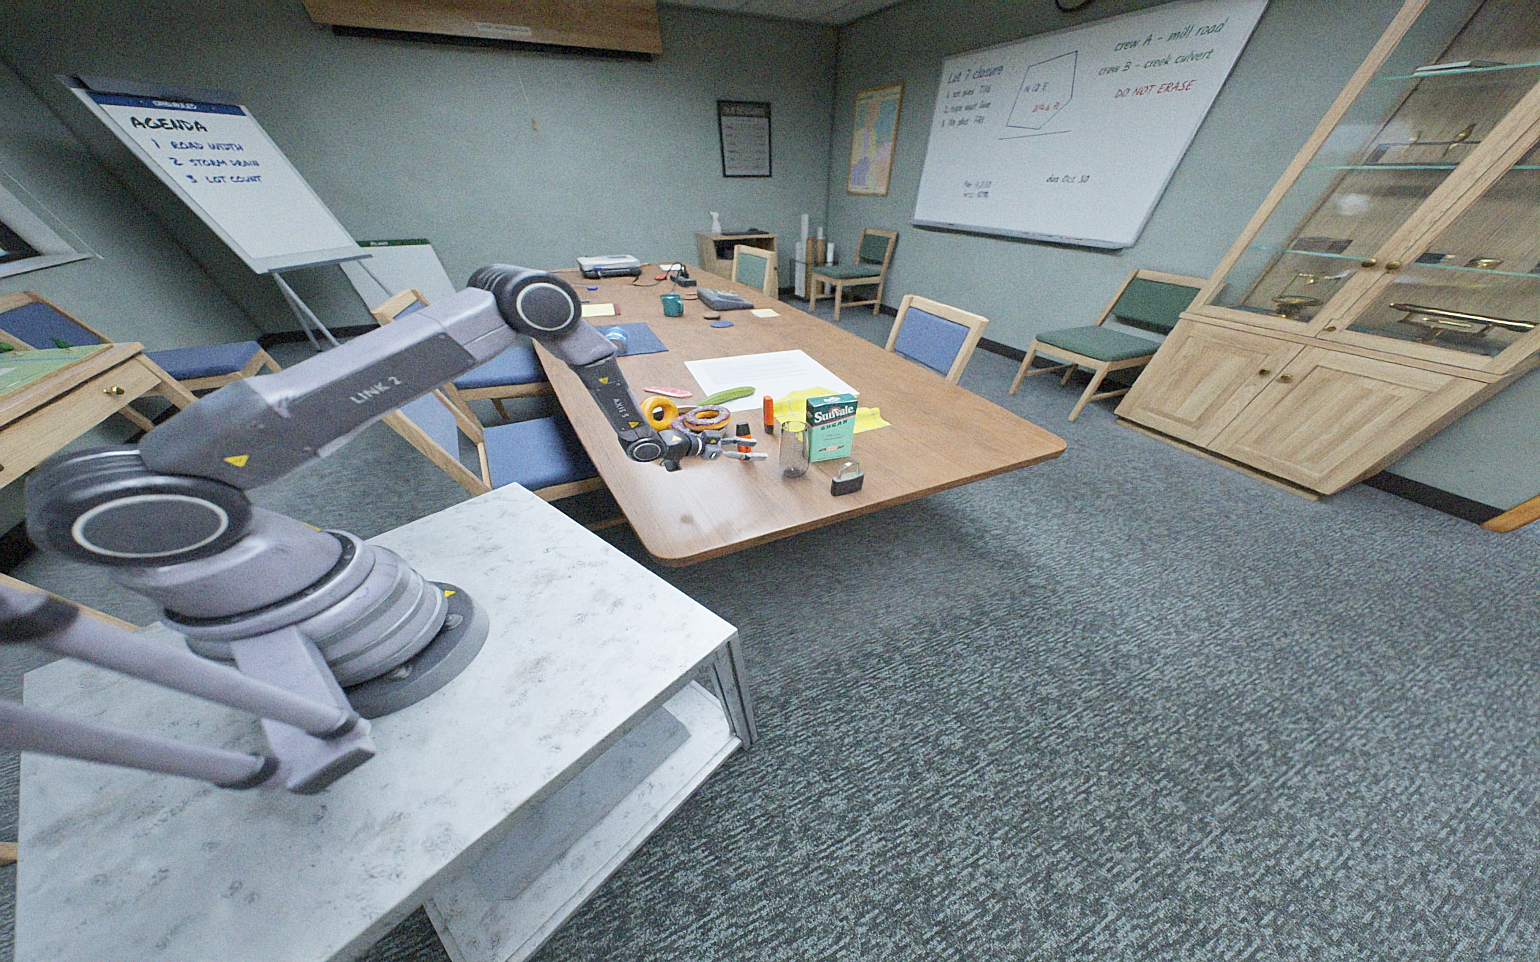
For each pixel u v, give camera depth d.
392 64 2.821
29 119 2.326
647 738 0.892
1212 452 2.145
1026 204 2.807
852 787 1.012
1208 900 0.857
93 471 0.311
